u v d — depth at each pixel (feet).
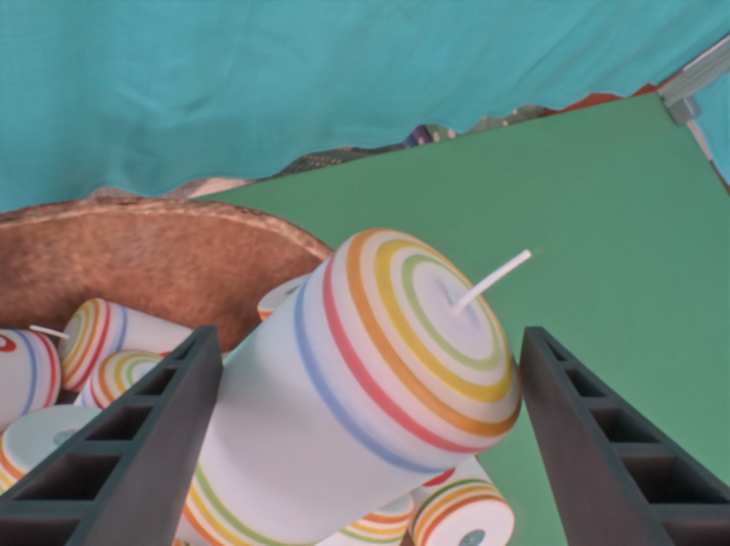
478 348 0.348
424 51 1.369
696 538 0.228
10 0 0.702
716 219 2.483
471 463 0.945
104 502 0.232
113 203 0.988
